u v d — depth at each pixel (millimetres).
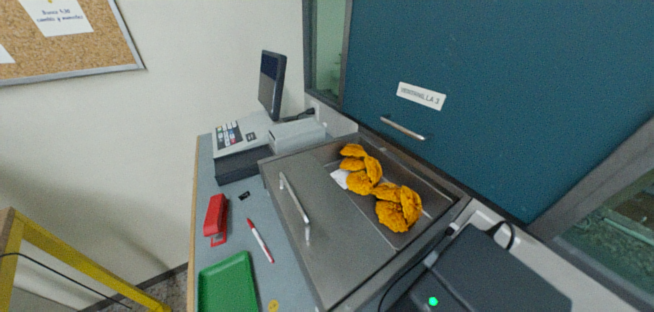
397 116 439
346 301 220
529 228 259
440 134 356
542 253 263
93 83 499
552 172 224
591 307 221
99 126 558
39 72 415
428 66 338
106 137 584
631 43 145
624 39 148
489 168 294
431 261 230
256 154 588
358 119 578
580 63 178
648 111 147
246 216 431
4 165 461
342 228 311
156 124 653
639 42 142
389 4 370
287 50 778
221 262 327
